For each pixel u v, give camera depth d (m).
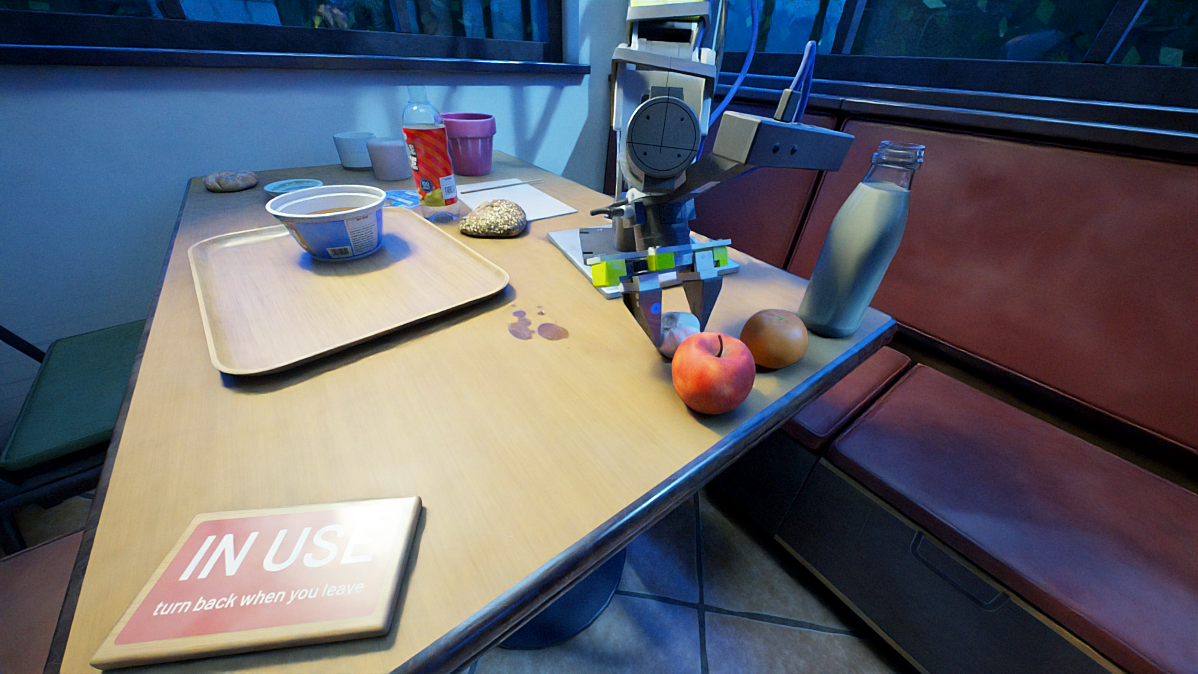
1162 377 0.626
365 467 0.291
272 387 0.353
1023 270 0.725
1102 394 0.683
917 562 0.649
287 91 0.939
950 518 0.590
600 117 1.471
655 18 0.350
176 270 0.521
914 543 0.613
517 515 0.266
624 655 0.789
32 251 0.823
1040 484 0.635
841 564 0.776
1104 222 0.633
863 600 0.762
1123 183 0.610
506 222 0.646
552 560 0.243
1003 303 0.752
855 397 0.800
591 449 0.313
